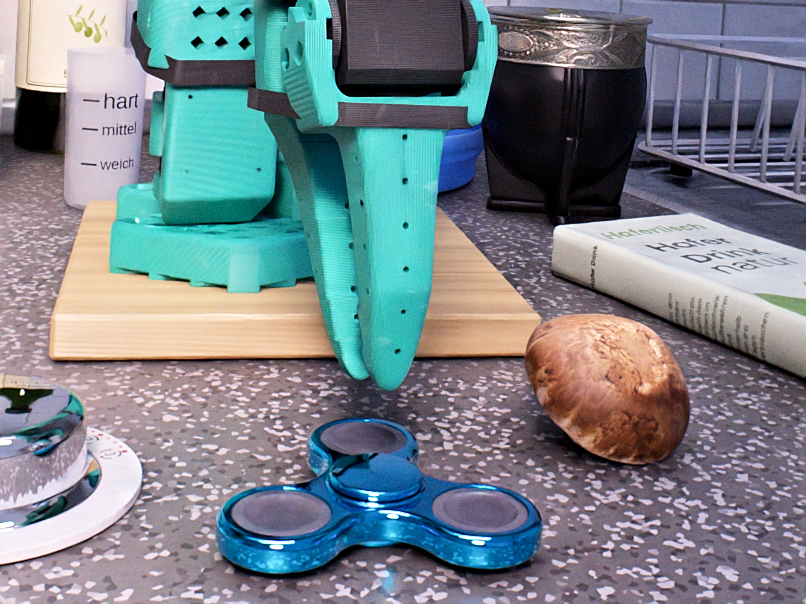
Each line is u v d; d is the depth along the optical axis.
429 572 0.267
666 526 0.295
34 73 0.695
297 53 0.277
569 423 0.320
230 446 0.324
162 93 0.463
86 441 0.294
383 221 0.273
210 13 0.405
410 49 0.279
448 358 0.403
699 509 0.305
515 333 0.404
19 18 0.704
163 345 0.381
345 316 0.301
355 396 0.365
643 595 0.263
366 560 0.270
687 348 0.429
